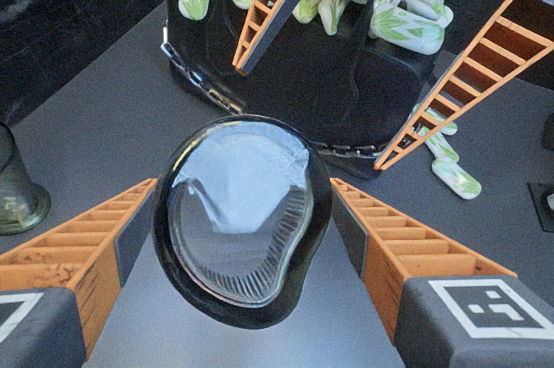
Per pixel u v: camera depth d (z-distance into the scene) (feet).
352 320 1.356
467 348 0.225
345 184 0.521
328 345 1.302
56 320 0.246
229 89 1.623
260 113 1.643
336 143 1.548
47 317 0.241
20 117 1.599
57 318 0.247
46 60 1.590
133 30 1.980
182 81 1.754
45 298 0.256
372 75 1.222
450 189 1.713
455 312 0.253
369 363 1.289
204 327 1.280
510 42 0.508
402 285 0.294
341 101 1.343
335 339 1.315
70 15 1.603
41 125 1.608
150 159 1.592
